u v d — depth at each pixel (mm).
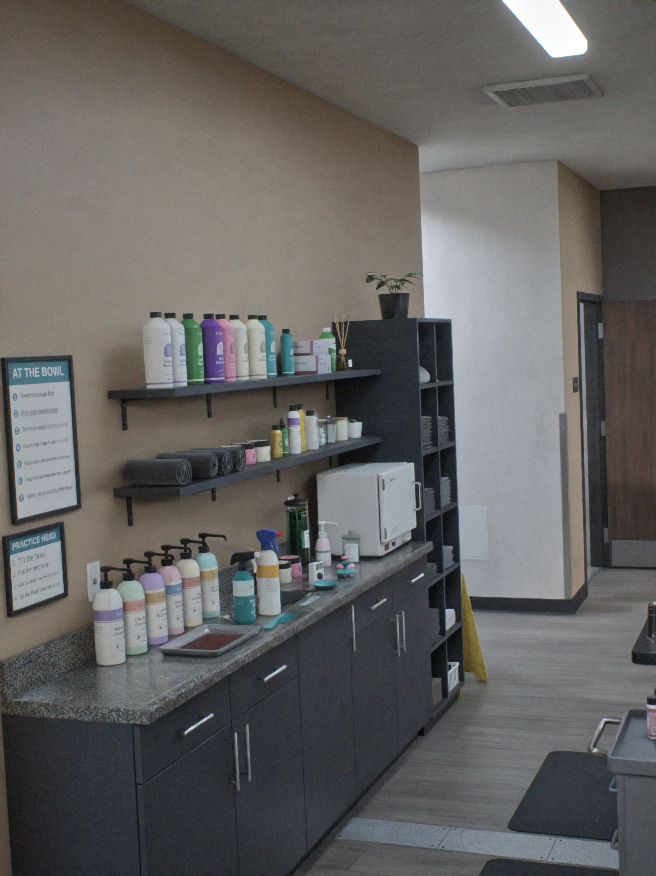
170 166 4103
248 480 4656
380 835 4428
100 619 3471
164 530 4028
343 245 5685
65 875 3157
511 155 7363
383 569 4799
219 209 4451
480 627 7615
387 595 4910
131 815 3069
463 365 7960
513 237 7770
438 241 7946
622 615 7771
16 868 3211
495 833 4400
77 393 3548
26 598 3287
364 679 4633
